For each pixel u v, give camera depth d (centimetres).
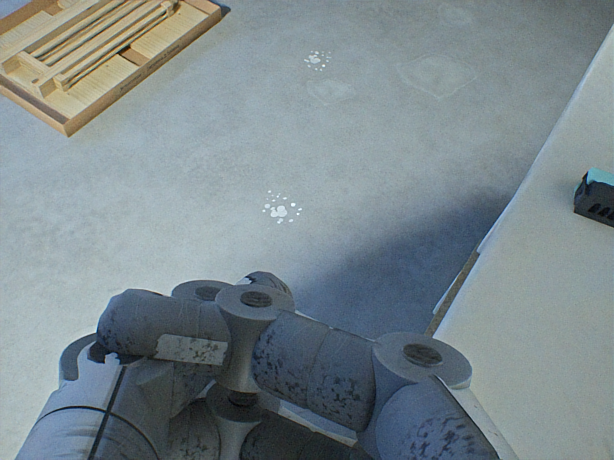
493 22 185.3
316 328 9.6
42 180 135.7
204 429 10.5
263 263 127.9
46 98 147.6
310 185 141.5
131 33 159.4
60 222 129.6
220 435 10.6
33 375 109.9
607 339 31.3
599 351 30.9
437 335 30.9
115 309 9.7
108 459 7.2
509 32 183.0
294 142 149.0
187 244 129.1
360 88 162.6
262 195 138.5
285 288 14.4
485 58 174.7
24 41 152.7
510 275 33.1
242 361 10.0
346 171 144.9
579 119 41.0
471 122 158.6
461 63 172.4
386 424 8.2
